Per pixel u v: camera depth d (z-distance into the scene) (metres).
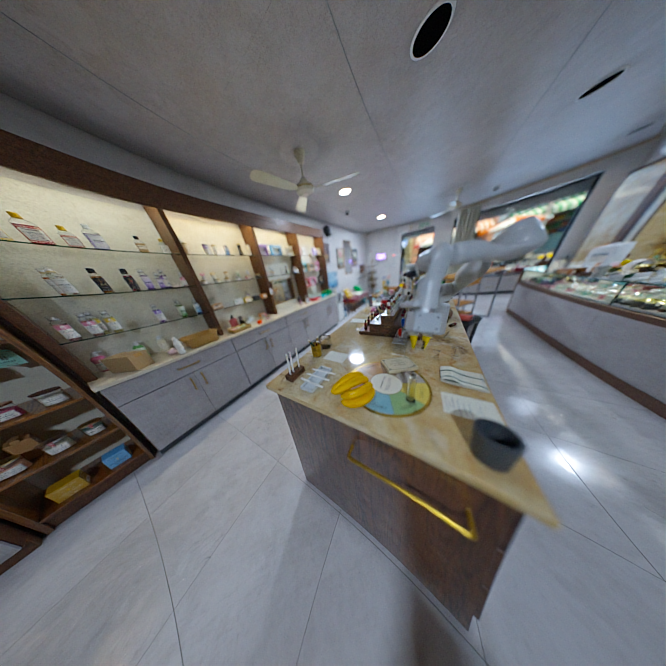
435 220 5.253
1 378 1.228
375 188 2.641
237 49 0.983
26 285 1.241
